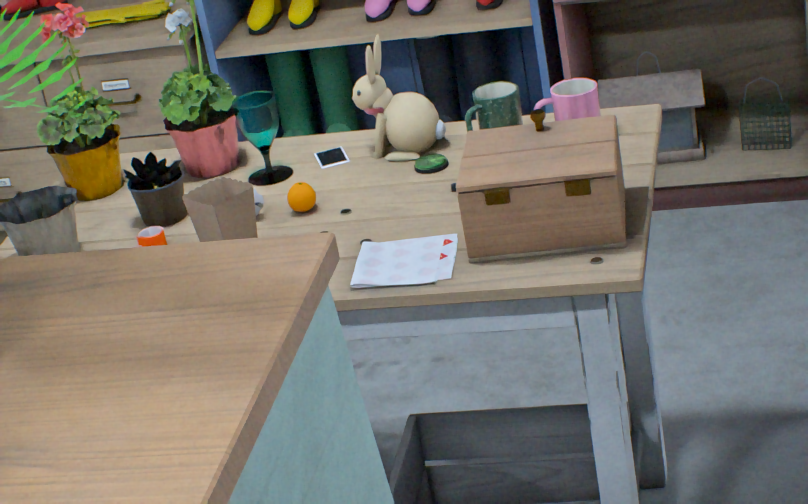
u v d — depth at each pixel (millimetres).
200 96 2908
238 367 936
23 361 990
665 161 4253
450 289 2420
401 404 3625
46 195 2795
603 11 4470
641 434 3015
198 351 962
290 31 4367
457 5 4314
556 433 3079
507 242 2460
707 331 3670
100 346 990
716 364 3539
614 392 2517
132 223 2851
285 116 4615
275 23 4455
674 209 4252
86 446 886
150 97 4372
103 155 2942
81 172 2944
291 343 973
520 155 2487
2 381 972
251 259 1063
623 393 2551
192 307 1015
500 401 3563
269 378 929
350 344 3911
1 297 1079
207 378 931
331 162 2934
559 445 3090
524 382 3616
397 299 2441
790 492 3081
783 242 3984
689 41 4464
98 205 2954
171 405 911
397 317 2530
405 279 2463
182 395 918
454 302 2425
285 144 3057
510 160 2477
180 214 2819
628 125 2852
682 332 3686
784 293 3760
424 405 3604
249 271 1047
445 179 2782
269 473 948
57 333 1016
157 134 4436
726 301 3776
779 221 4087
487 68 4447
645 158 2715
